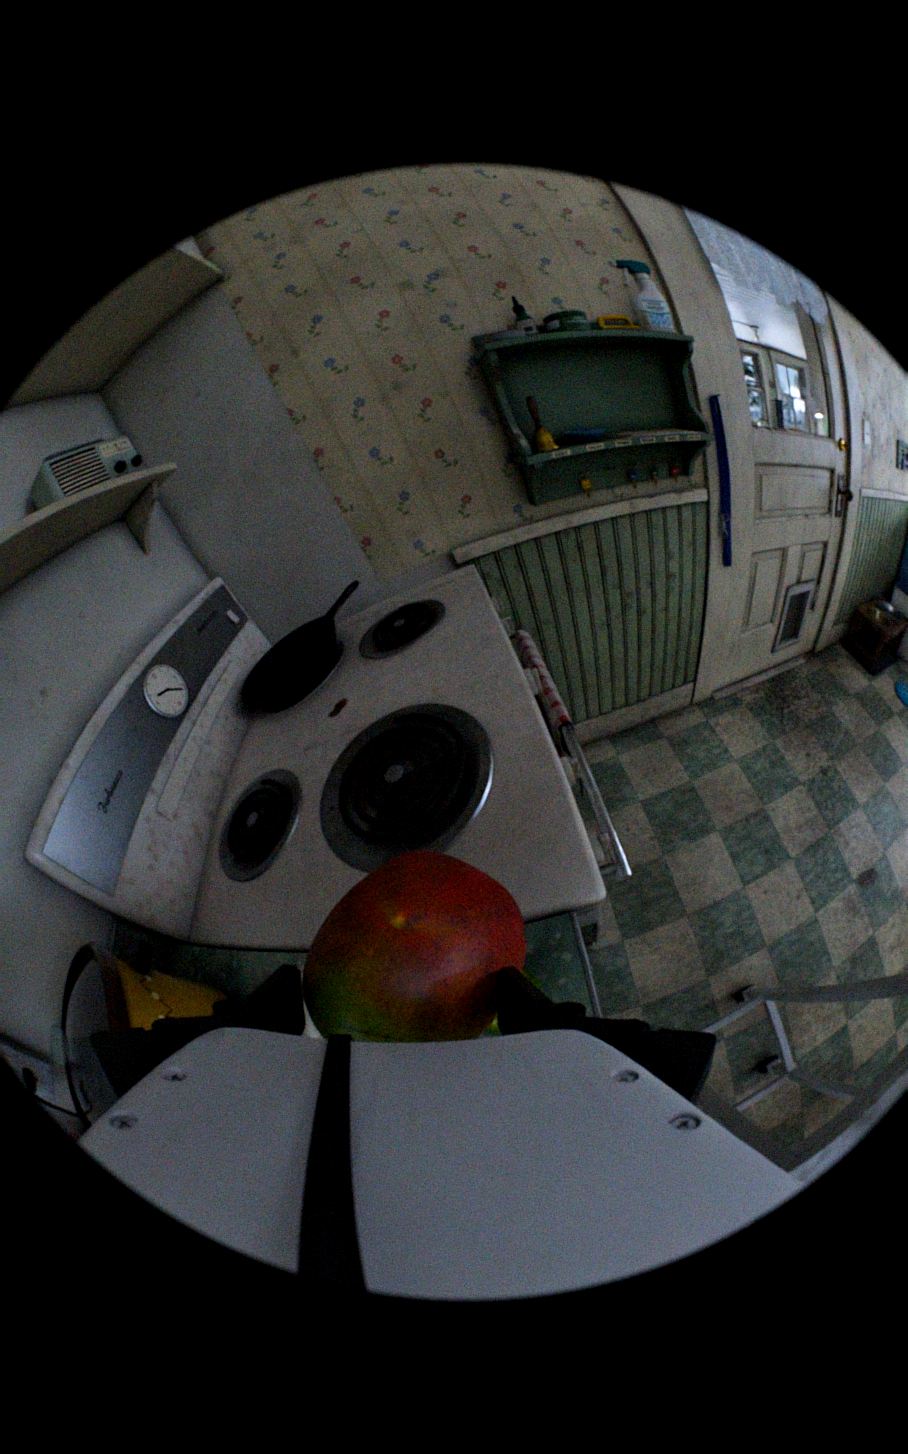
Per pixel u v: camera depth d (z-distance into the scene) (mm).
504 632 524
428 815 340
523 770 351
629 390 474
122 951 176
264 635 862
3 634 148
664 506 698
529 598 911
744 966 648
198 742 502
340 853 355
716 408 460
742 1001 580
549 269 234
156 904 313
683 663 1143
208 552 645
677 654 1111
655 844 1034
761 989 494
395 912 116
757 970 617
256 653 746
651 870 985
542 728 378
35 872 164
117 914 249
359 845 352
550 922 242
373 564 780
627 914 926
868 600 910
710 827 982
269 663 728
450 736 417
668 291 214
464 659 510
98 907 238
